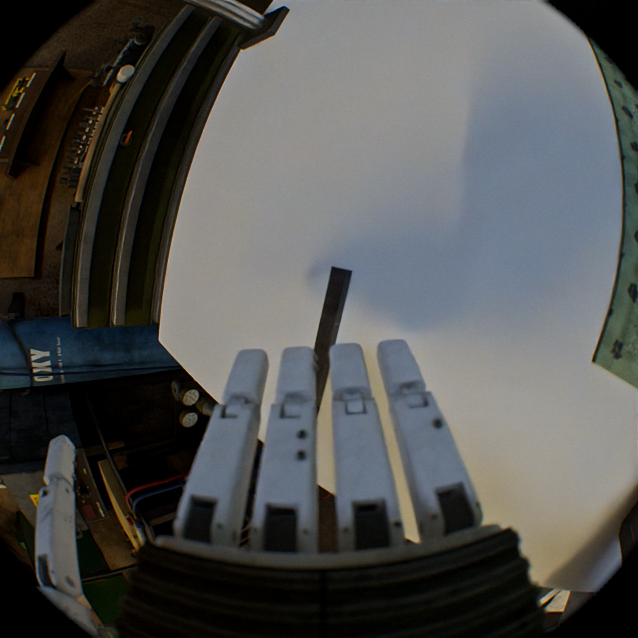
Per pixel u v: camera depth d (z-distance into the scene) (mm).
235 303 215
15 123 240
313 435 79
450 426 123
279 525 52
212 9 142
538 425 96
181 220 273
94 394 920
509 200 102
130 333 793
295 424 82
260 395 103
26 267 548
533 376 99
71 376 623
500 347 109
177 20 257
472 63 95
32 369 491
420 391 98
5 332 419
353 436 76
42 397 628
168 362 920
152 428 1217
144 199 454
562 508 78
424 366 132
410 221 133
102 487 726
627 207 58
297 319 178
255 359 114
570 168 78
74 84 389
